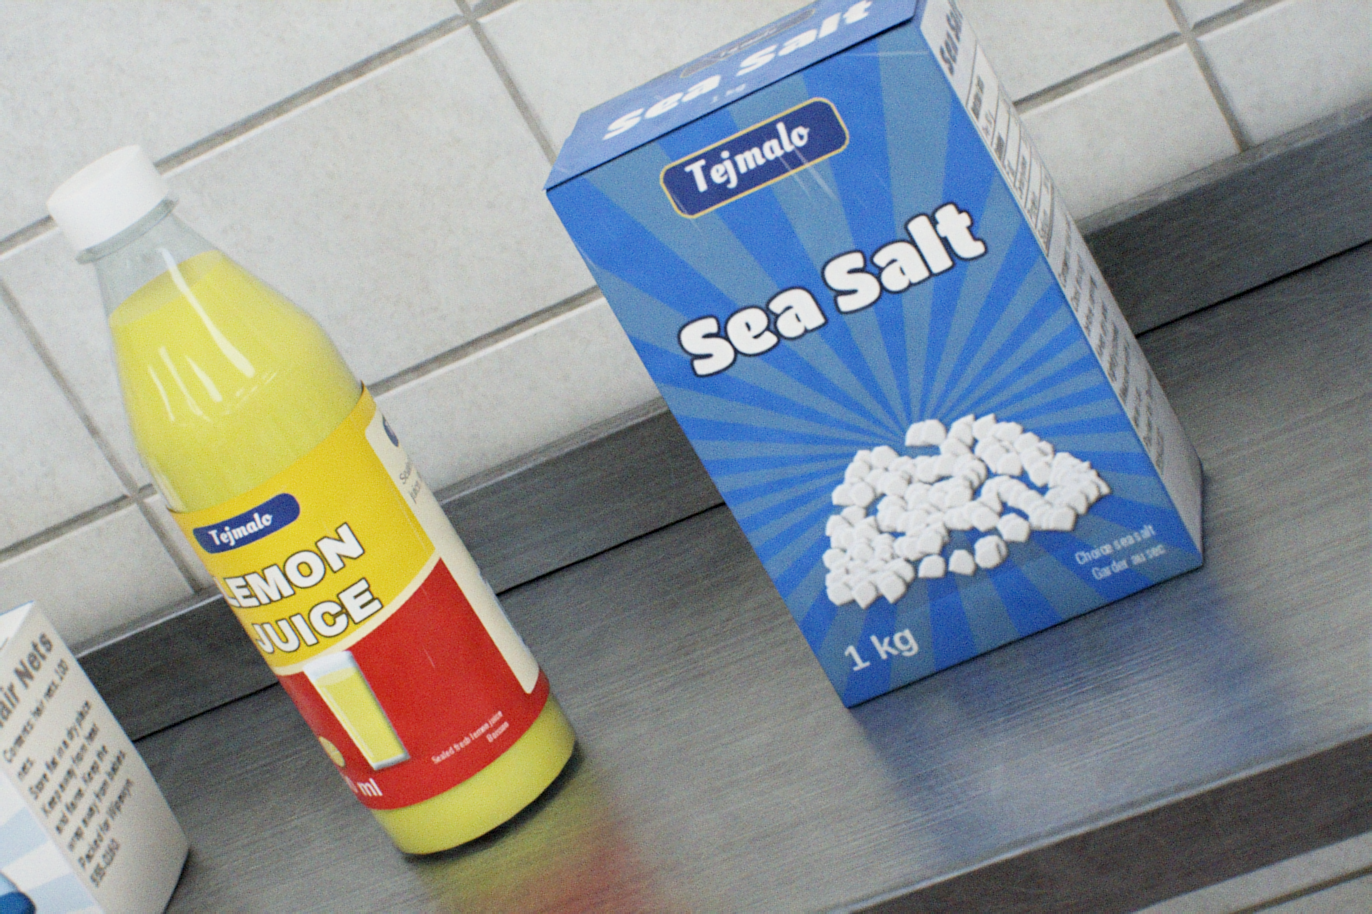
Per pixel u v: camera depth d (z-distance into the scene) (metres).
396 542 0.897
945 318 0.820
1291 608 0.800
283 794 1.030
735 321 0.829
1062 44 0.965
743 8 0.978
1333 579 0.801
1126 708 0.800
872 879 0.792
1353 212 0.959
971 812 0.795
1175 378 0.953
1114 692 0.810
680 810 0.877
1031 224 0.811
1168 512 0.837
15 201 1.058
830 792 0.842
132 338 0.878
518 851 0.907
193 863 1.019
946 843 0.788
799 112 0.800
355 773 0.923
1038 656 0.848
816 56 0.797
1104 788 0.772
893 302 0.820
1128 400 0.835
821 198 0.810
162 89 1.028
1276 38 0.951
